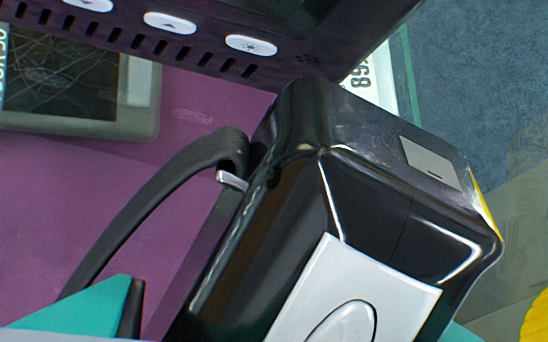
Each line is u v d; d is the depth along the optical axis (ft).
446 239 0.700
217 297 0.718
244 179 0.779
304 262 0.693
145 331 0.852
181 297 0.783
